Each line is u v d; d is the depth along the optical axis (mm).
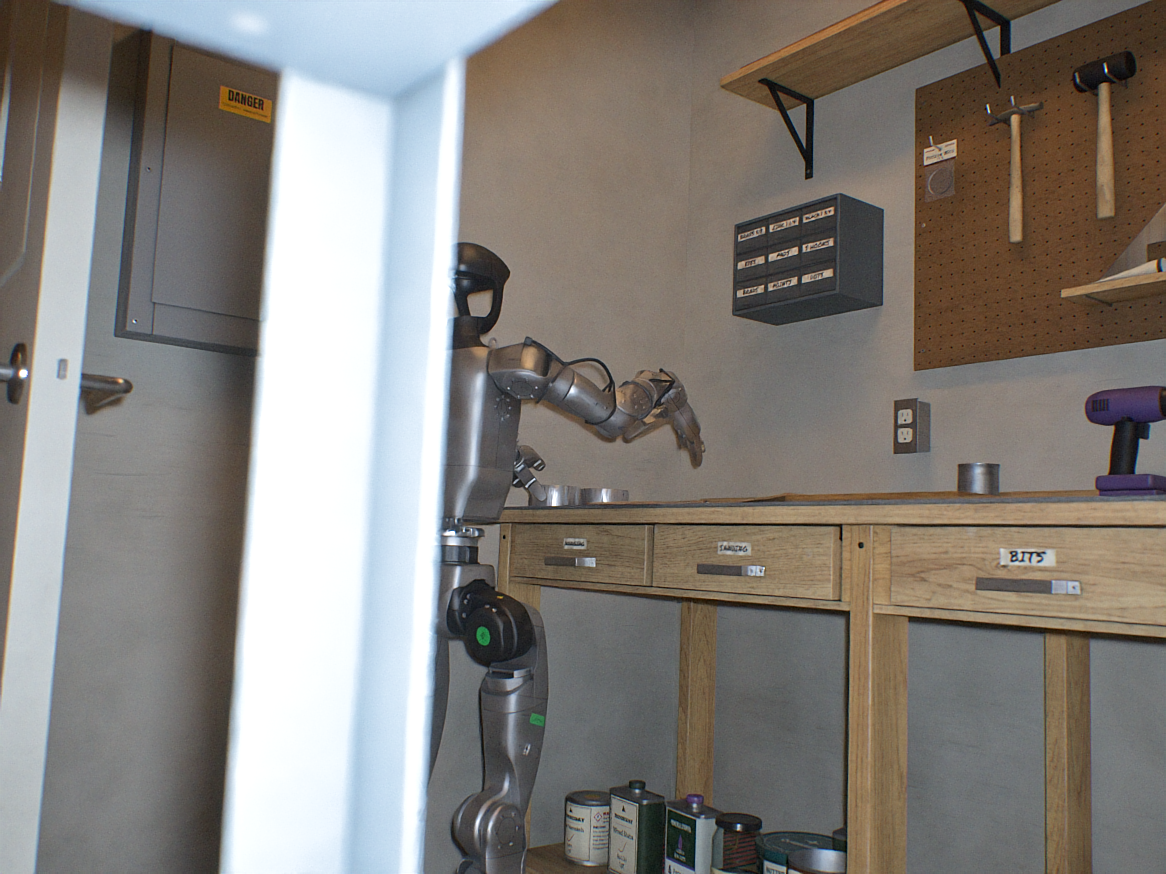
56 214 1035
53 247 1031
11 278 1234
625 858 1993
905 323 2254
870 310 2331
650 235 2753
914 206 2265
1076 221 1948
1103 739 1842
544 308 2525
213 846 1972
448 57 275
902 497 1538
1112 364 1893
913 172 2276
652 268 2751
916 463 2198
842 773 2270
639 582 1848
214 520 2010
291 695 279
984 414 2085
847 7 2469
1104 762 1837
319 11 254
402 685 271
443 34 263
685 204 2839
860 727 1470
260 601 275
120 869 1870
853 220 2258
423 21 257
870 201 2360
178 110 1926
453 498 1708
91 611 1866
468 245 1792
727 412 2652
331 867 283
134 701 1902
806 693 2368
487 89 2461
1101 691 1853
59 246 1035
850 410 2348
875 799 1456
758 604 2508
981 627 2046
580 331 2589
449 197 279
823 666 2338
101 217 1916
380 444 294
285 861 275
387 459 290
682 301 2811
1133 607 1180
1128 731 1810
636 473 2674
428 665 1831
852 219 2256
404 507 279
